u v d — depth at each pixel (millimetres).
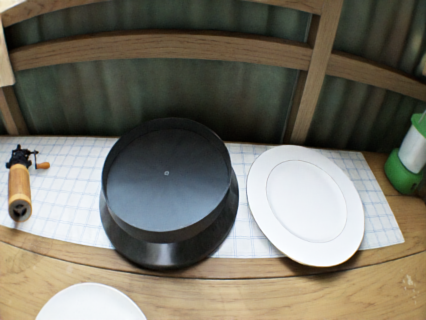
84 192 418
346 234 372
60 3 348
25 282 279
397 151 490
